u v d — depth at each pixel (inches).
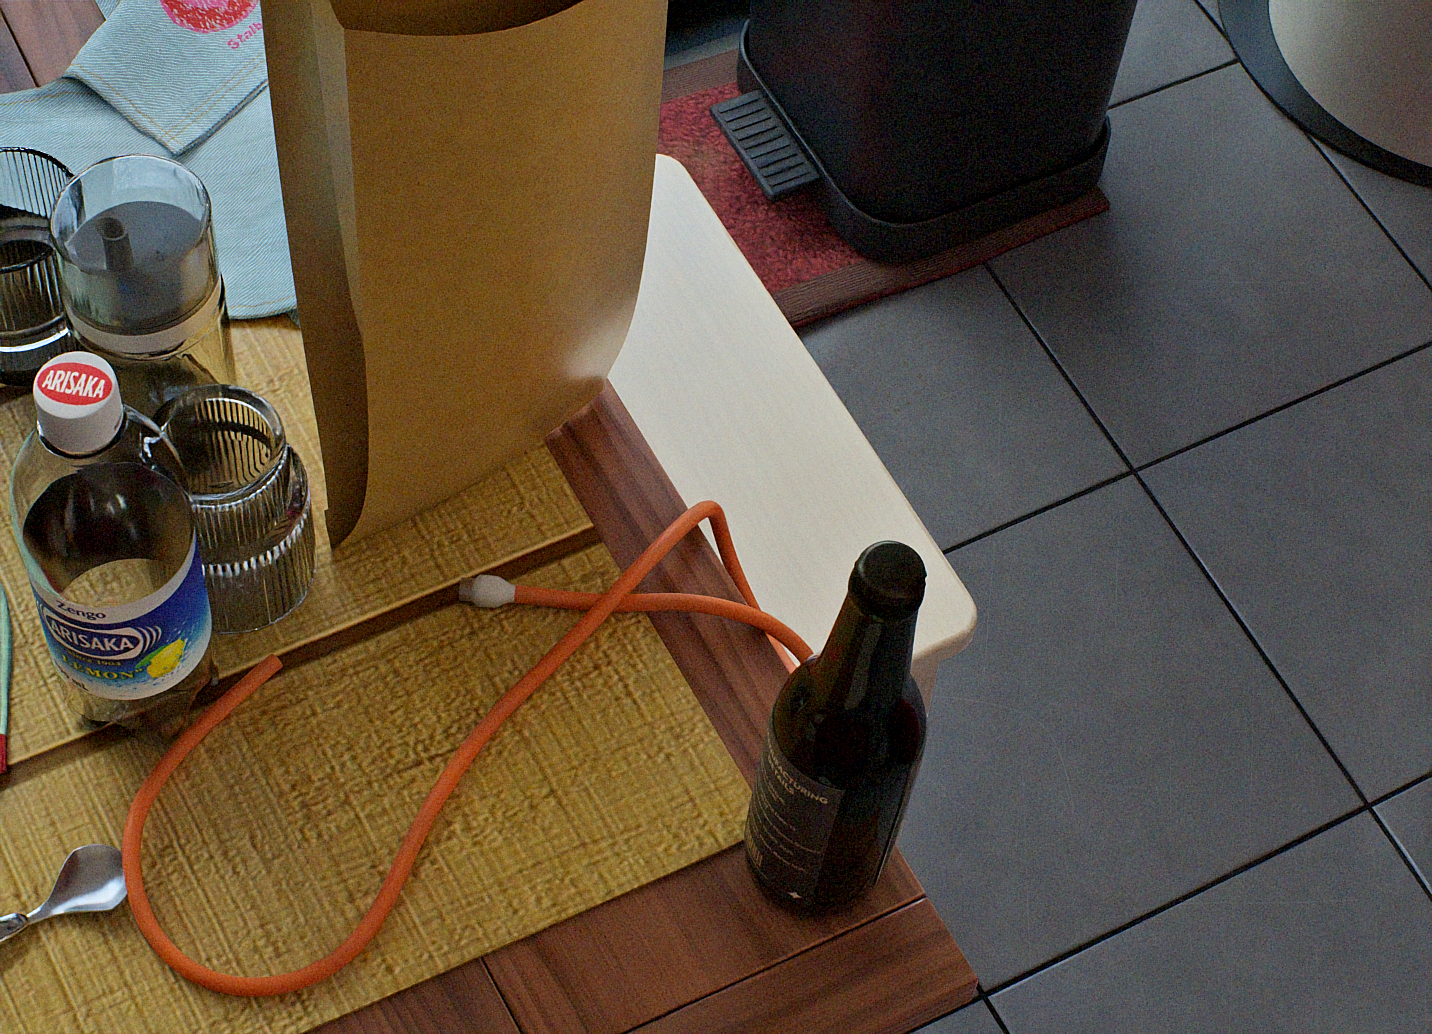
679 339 68.77
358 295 44.14
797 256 92.52
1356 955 80.11
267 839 47.16
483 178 42.12
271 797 47.59
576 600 49.66
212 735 48.18
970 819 82.03
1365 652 85.74
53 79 56.27
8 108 55.63
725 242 70.48
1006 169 90.99
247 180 54.43
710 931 46.72
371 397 45.79
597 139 43.00
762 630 49.95
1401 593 86.98
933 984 46.38
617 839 47.49
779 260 92.39
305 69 41.81
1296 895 81.11
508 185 42.45
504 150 41.75
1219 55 99.06
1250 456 89.54
